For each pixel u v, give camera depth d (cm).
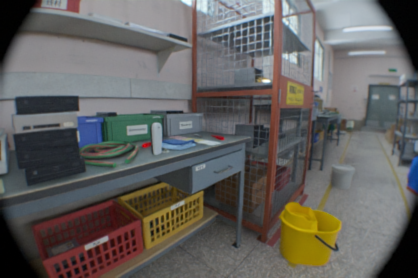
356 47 677.7
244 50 184.4
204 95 144.9
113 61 109.3
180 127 118.3
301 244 102.2
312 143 271.0
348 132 695.9
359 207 165.4
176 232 110.3
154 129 67.0
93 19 76.3
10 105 73.8
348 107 744.6
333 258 107.5
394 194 183.4
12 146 76.3
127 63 116.2
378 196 183.4
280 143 159.0
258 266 106.3
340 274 94.2
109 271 80.0
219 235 135.5
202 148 80.7
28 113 38.3
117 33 94.0
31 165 39.9
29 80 75.8
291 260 107.0
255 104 229.5
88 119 77.5
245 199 143.4
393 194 183.7
